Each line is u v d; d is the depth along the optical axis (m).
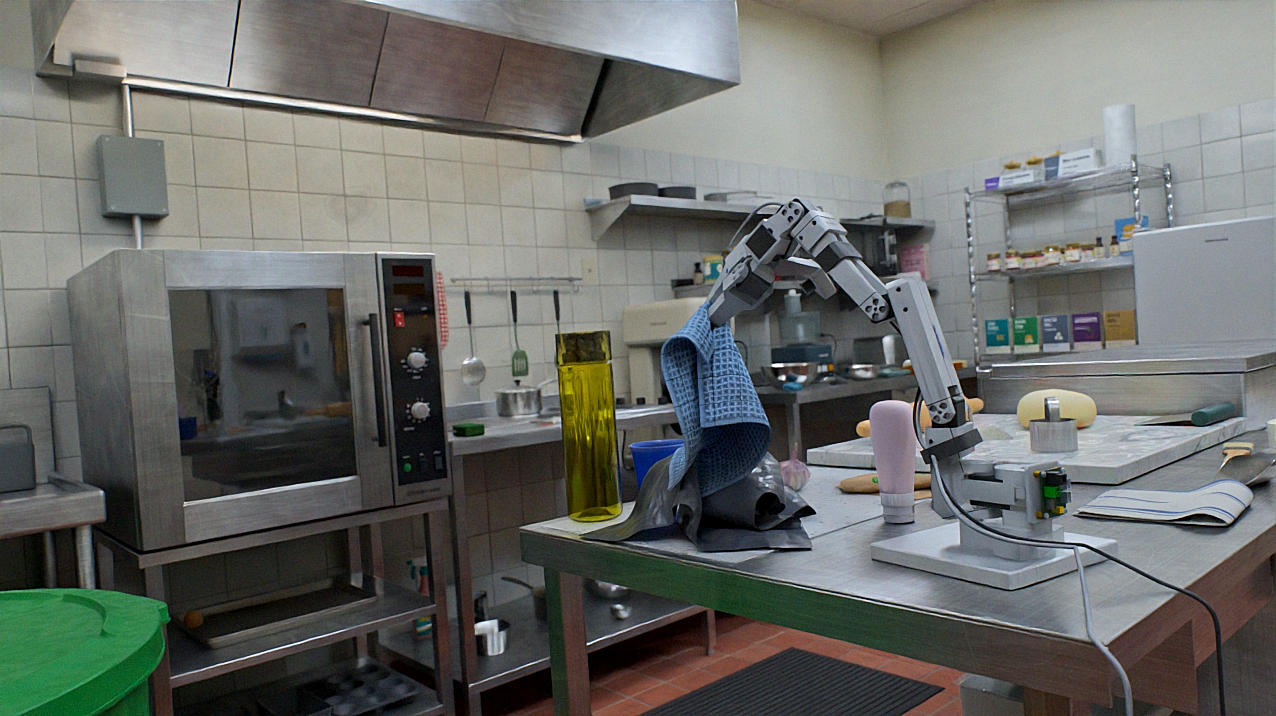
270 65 2.686
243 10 2.549
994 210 4.680
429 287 2.367
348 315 2.215
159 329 1.928
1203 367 1.595
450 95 3.103
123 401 1.939
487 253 3.309
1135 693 0.924
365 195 2.994
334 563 2.878
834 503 1.131
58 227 2.402
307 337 2.547
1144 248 3.536
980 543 0.805
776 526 0.996
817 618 0.774
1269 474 1.053
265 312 2.631
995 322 4.290
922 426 1.582
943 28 4.832
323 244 2.891
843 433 4.767
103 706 0.804
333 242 2.914
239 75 2.651
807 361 3.924
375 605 2.444
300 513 2.118
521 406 3.048
